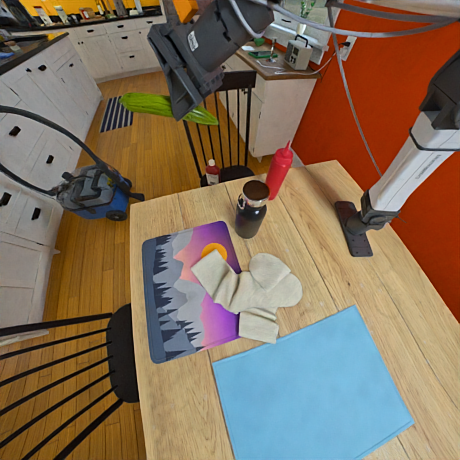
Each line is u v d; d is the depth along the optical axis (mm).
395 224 807
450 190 548
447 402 261
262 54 1095
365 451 231
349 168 1003
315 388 280
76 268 1099
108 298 1012
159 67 2959
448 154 183
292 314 347
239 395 276
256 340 323
